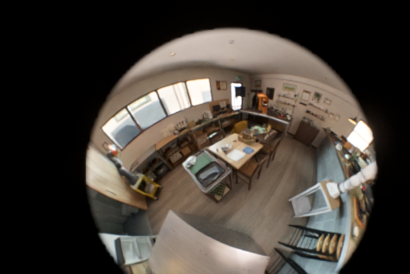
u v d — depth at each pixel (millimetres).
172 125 1578
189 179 1704
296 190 1329
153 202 1360
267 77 1535
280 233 928
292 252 660
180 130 1582
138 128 960
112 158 414
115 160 473
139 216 1093
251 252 394
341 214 342
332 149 1039
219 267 322
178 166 2003
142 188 1470
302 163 1744
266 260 327
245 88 2302
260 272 272
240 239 691
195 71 930
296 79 980
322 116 1206
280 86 1596
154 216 1156
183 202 1377
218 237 545
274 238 899
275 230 975
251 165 1241
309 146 2251
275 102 2263
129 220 954
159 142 1544
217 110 2245
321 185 553
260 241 909
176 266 286
